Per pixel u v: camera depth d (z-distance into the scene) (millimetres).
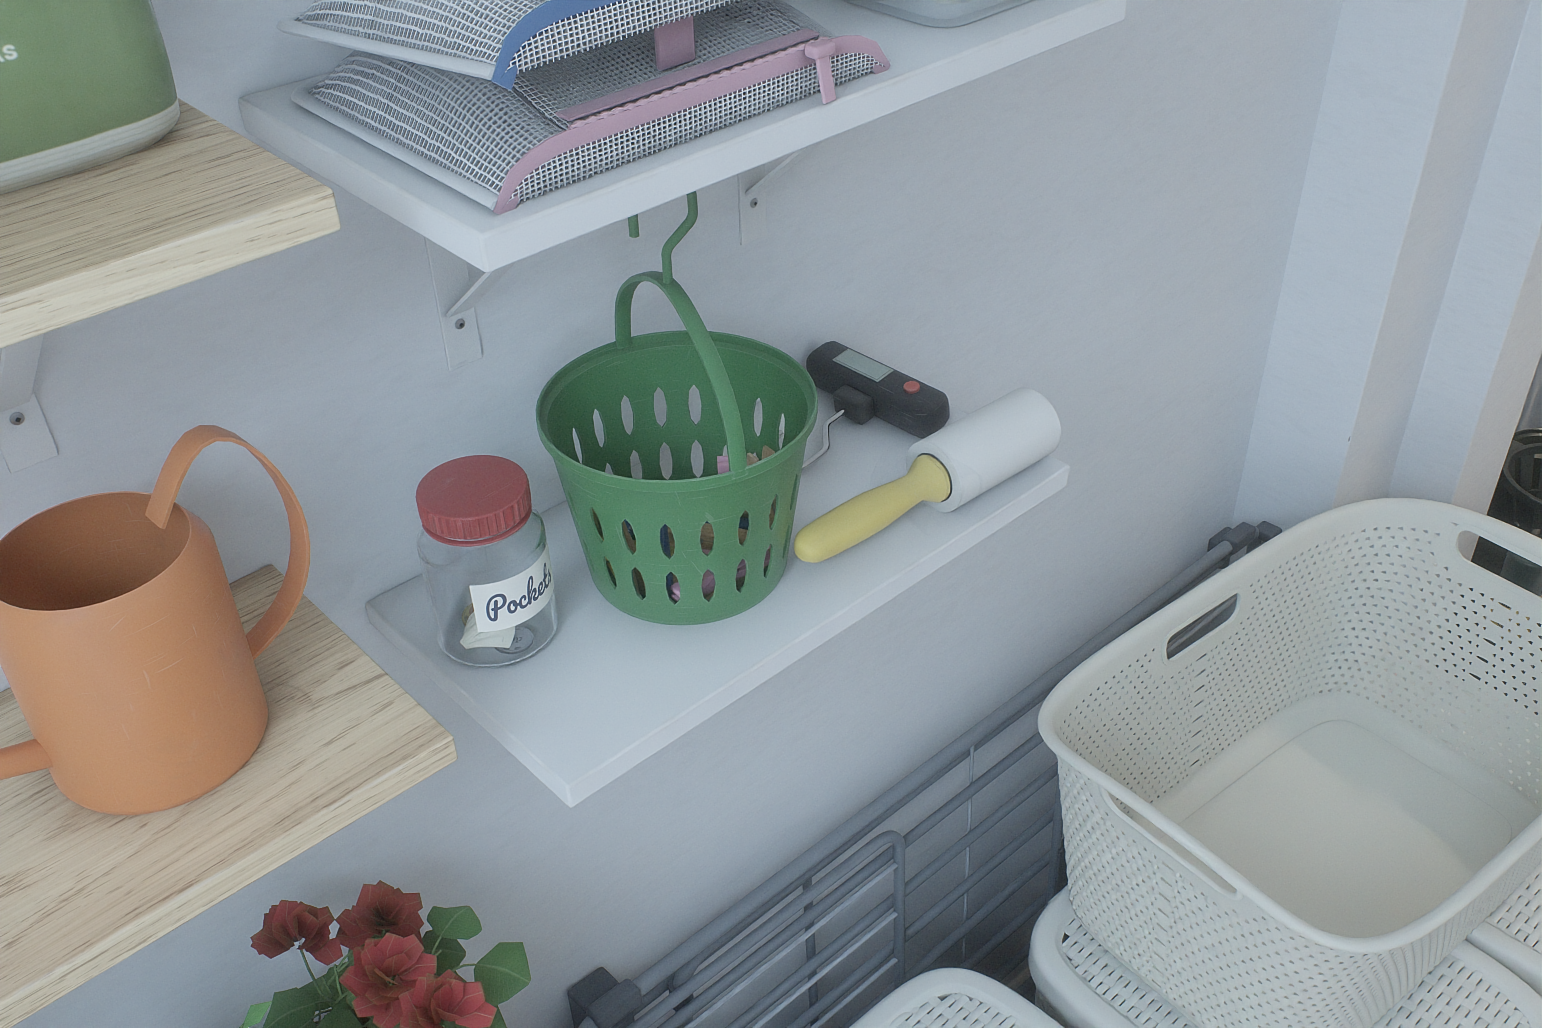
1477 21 1406
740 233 1014
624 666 872
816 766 1405
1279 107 1464
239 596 840
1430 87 1429
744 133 677
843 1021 1700
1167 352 1529
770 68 683
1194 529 1778
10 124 552
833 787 1446
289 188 567
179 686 678
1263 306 1638
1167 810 1584
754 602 909
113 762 684
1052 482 1021
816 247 1078
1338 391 1652
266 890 980
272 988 1025
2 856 690
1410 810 1577
